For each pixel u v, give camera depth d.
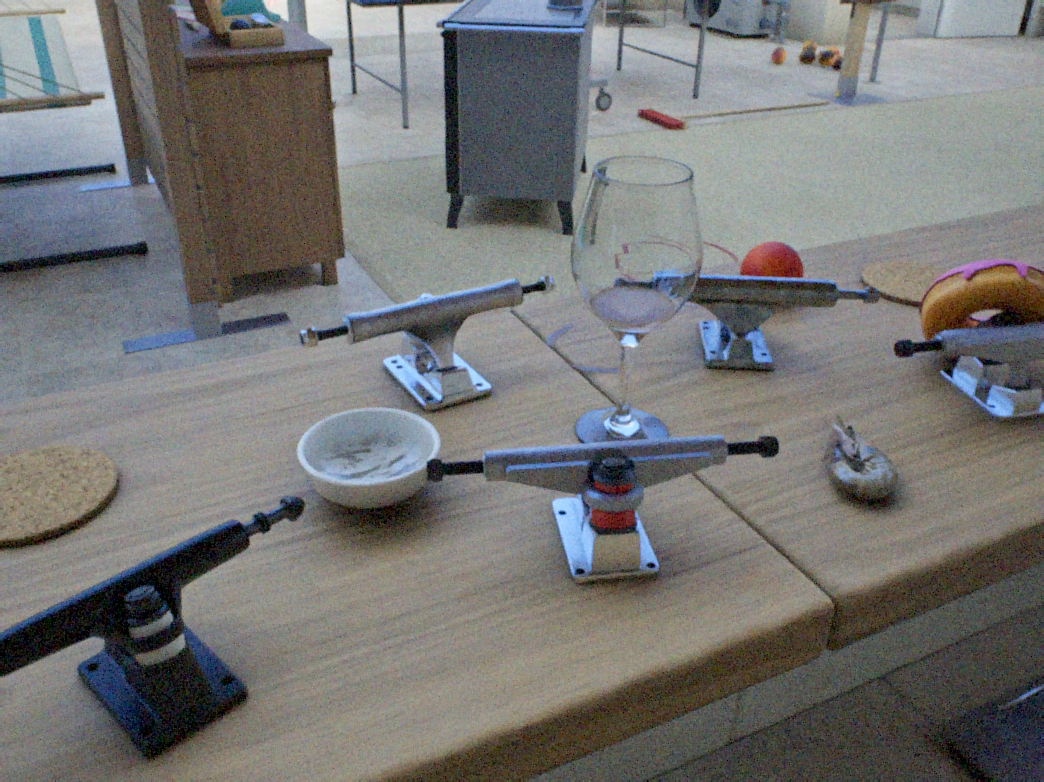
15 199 4.311
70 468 0.596
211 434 0.645
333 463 0.597
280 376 0.717
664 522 0.569
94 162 4.831
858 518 0.575
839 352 0.768
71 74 4.103
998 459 0.635
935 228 1.032
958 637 0.733
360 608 0.500
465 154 3.914
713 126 5.690
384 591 0.512
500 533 0.557
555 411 0.679
